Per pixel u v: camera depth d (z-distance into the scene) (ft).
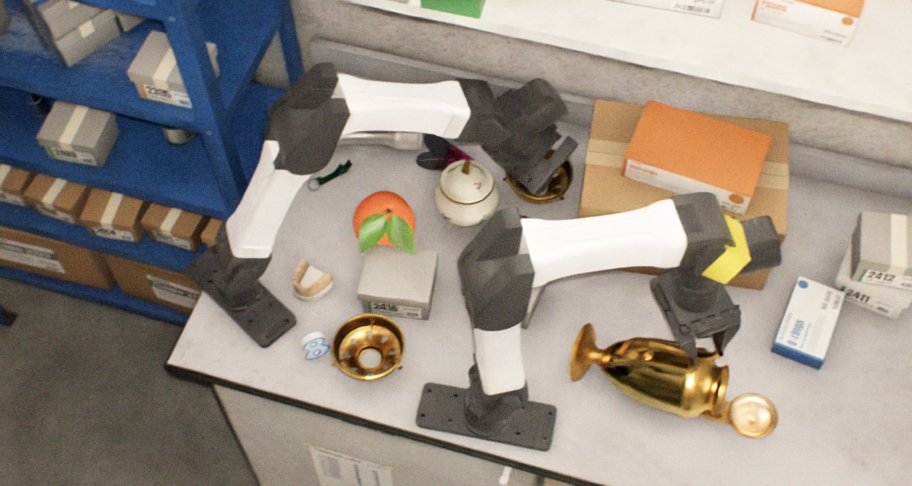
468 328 5.541
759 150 5.280
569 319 5.562
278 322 5.530
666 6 4.433
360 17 6.121
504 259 4.195
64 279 8.002
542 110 5.057
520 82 6.175
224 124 5.679
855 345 5.466
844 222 5.861
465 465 5.734
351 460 6.190
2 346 8.846
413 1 4.497
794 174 6.034
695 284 4.374
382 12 6.034
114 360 8.768
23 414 8.525
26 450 8.365
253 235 5.115
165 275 7.428
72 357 8.786
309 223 5.894
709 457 5.159
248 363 5.448
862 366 5.404
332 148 4.675
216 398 8.580
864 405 5.292
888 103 4.182
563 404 5.312
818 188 5.982
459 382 5.380
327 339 5.516
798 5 4.263
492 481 5.811
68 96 5.796
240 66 5.845
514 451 5.185
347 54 6.310
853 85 4.232
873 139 5.727
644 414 5.279
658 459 5.156
